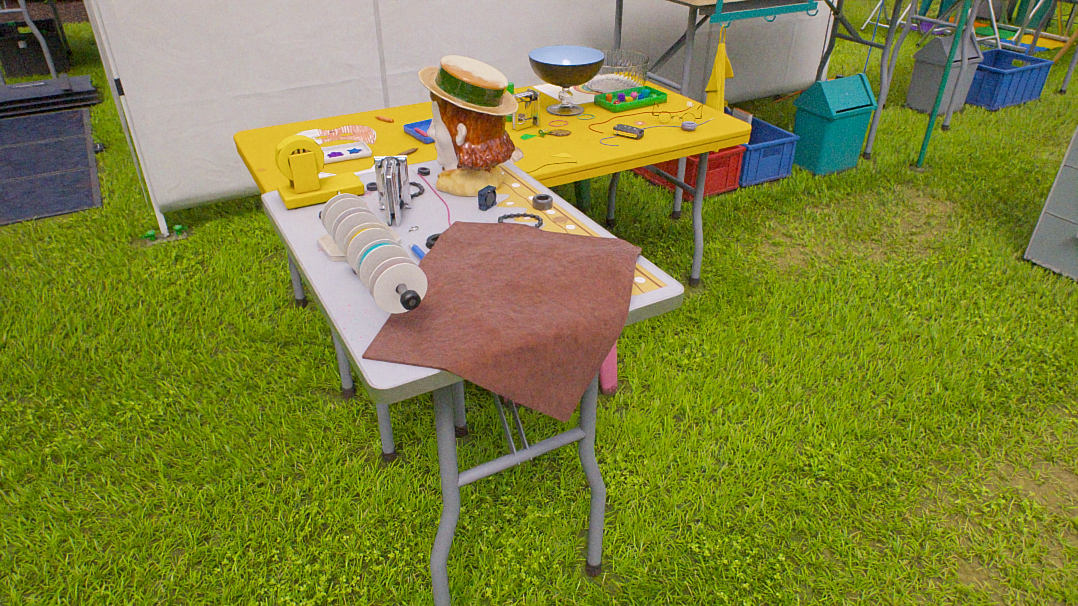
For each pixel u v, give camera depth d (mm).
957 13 4841
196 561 1333
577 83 1890
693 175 2621
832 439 1621
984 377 1803
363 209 951
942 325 2015
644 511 1459
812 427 1671
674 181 2132
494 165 1207
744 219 2553
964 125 3363
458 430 1620
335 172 1622
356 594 1274
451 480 1020
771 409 1717
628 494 1497
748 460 1573
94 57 4249
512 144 1241
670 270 2230
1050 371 1832
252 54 2263
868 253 2343
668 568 1343
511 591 1291
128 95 2149
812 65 3508
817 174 2889
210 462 1555
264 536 1391
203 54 2198
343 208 972
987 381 1781
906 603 1285
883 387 1785
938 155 3057
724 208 2628
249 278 2200
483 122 1166
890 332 1989
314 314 2044
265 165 1653
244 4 2188
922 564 1359
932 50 3421
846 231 2500
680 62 3105
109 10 2029
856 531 1422
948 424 1684
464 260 1023
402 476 1514
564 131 1842
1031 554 1366
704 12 2170
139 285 2153
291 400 1725
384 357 847
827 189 2792
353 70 2440
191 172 2338
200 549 1358
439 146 1219
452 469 1010
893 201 2712
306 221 1150
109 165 2897
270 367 1841
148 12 2077
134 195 2645
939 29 4634
